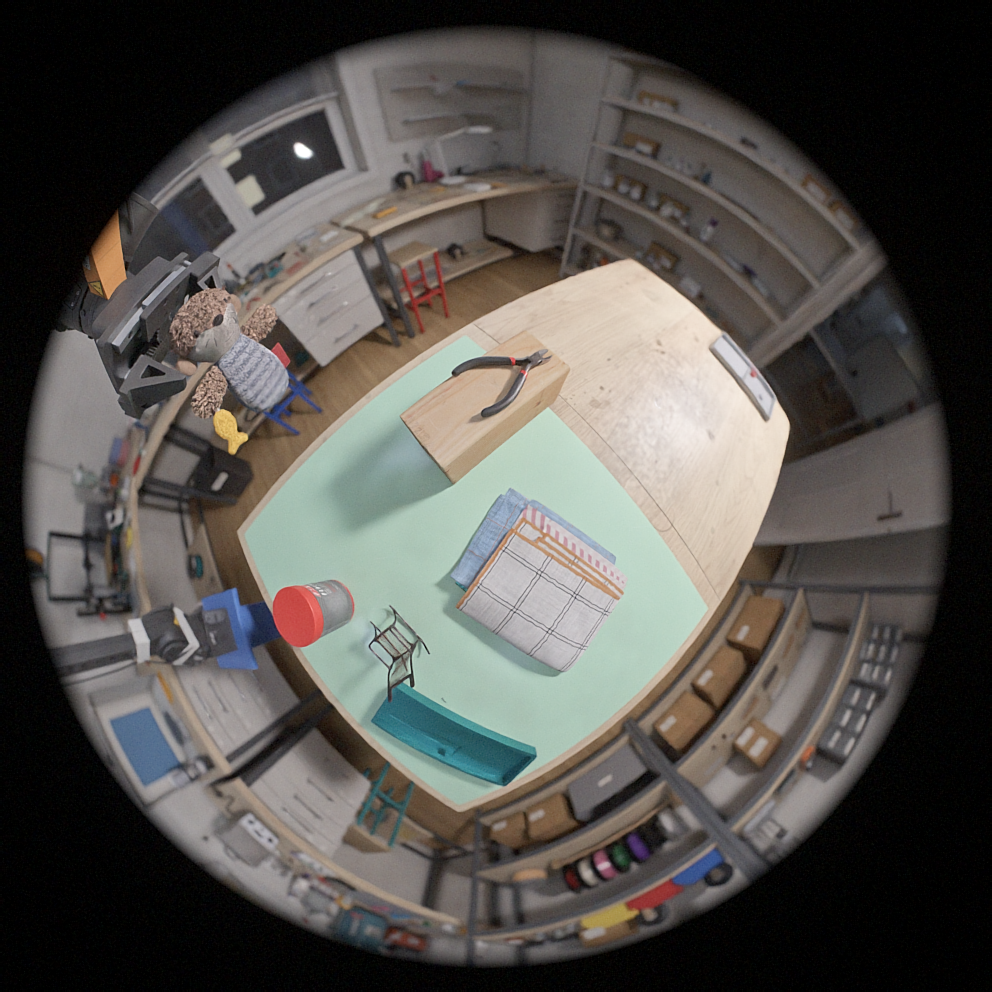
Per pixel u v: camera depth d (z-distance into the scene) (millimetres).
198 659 205
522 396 264
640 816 403
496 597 285
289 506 336
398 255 923
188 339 68
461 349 383
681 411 358
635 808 424
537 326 393
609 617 298
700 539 314
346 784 594
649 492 331
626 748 794
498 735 260
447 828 761
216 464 926
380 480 341
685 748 626
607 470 337
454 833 746
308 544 324
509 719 271
